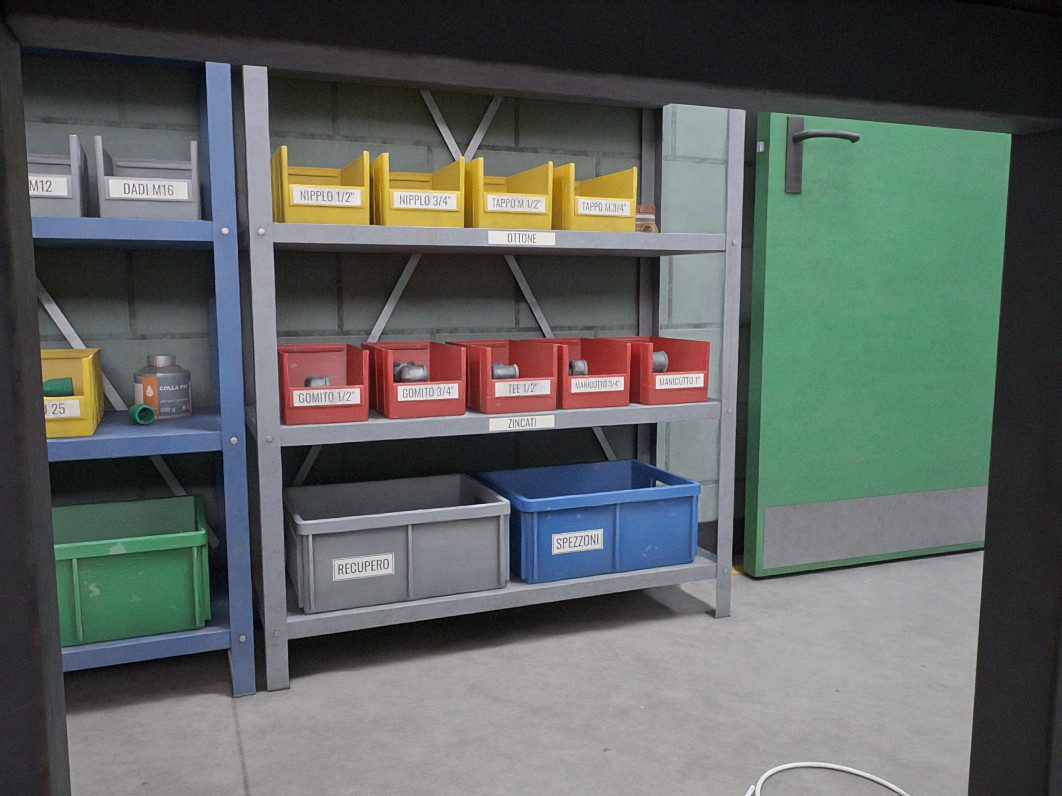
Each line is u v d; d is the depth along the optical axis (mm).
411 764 1286
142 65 1654
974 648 1700
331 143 1799
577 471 2028
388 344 1791
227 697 1497
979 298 2222
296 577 1641
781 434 2062
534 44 390
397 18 366
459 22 376
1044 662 561
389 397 1565
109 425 1505
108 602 1425
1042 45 502
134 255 1687
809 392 2076
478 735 1369
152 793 1212
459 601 1633
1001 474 584
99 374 1557
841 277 2069
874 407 2148
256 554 1825
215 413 1650
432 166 1882
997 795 598
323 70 390
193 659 1651
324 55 365
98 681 1559
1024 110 503
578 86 421
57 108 1611
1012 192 566
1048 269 546
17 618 330
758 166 2002
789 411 2063
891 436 2176
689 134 2105
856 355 2110
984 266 2215
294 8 351
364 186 1501
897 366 2157
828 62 449
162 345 1724
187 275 1726
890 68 464
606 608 1914
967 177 2163
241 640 1485
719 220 2164
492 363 1800
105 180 1352
